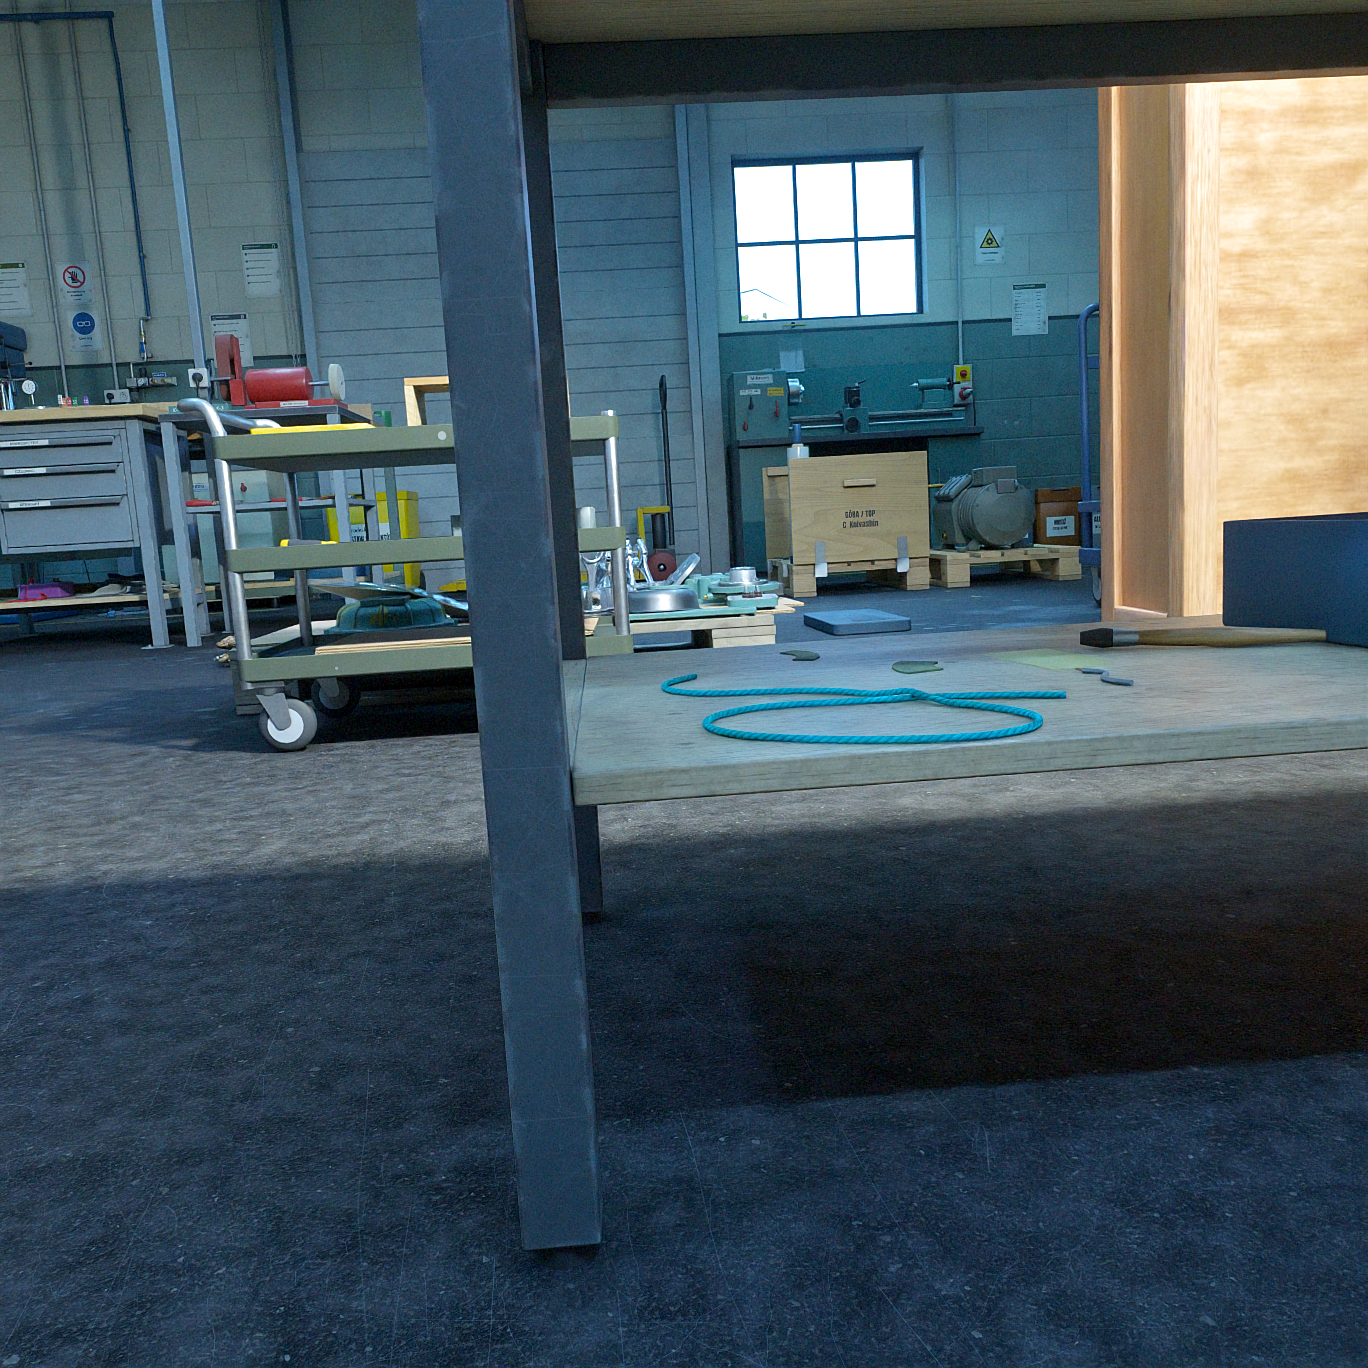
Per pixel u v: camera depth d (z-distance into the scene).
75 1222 0.648
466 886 1.215
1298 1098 0.701
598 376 7.094
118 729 2.434
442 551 1.992
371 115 6.903
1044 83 1.015
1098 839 1.247
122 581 5.109
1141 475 1.995
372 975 0.984
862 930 1.020
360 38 6.842
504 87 0.501
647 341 7.086
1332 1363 0.490
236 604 1.983
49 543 4.315
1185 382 1.818
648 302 7.055
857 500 4.962
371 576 5.046
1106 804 1.385
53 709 2.812
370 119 6.906
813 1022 0.843
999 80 1.005
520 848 0.548
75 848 1.470
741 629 2.580
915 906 1.073
